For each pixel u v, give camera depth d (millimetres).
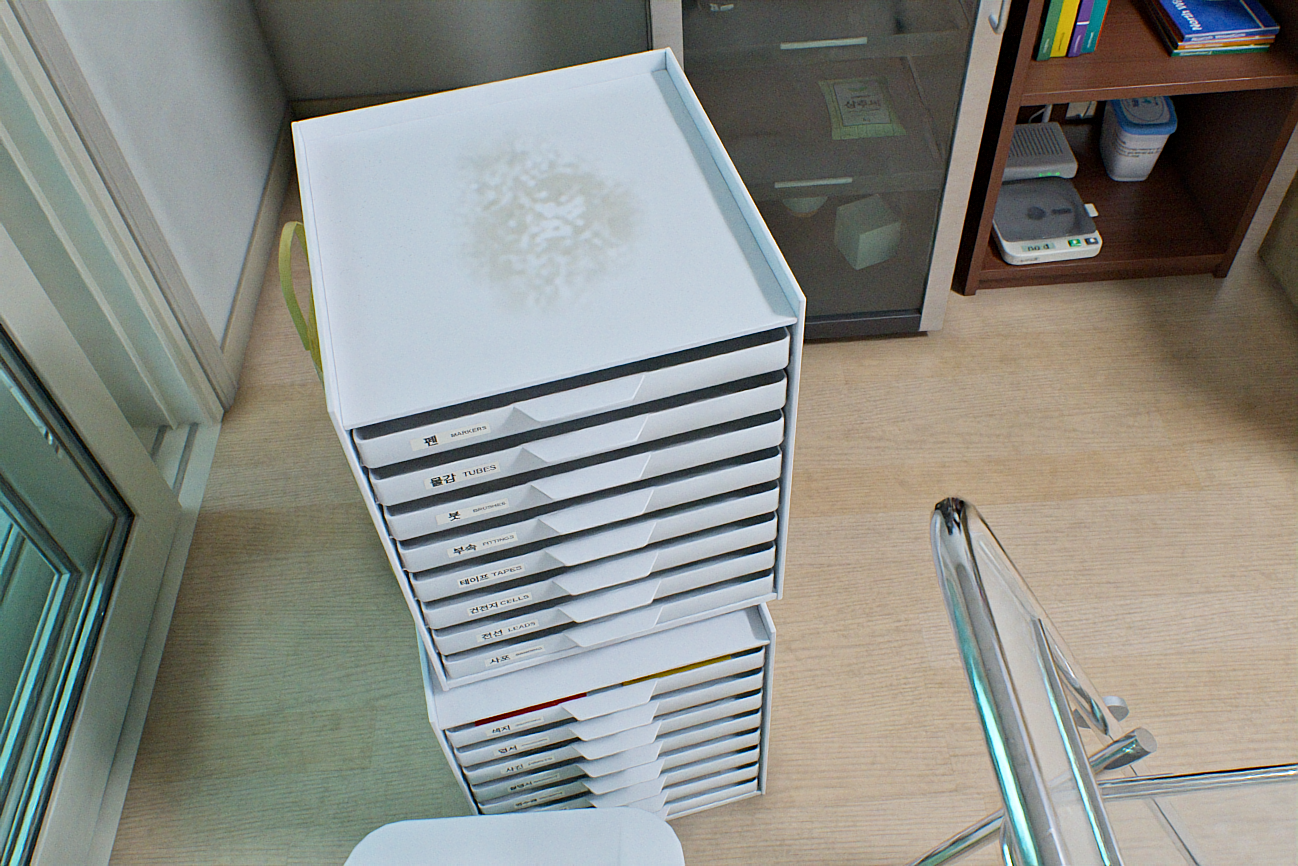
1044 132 1831
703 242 766
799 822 1215
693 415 759
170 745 1311
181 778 1284
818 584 1404
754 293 731
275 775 1281
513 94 881
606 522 794
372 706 1329
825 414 1579
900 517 1462
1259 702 1275
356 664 1366
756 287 735
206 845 1233
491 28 1949
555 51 1988
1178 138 1794
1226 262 1686
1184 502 1454
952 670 1320
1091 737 1259
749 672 1046
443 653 897
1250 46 1480
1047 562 1407
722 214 783
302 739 1307
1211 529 1426
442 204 805
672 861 934
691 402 785
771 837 1207
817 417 1577
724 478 823
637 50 1995
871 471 1512
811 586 1403
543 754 1024
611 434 738
